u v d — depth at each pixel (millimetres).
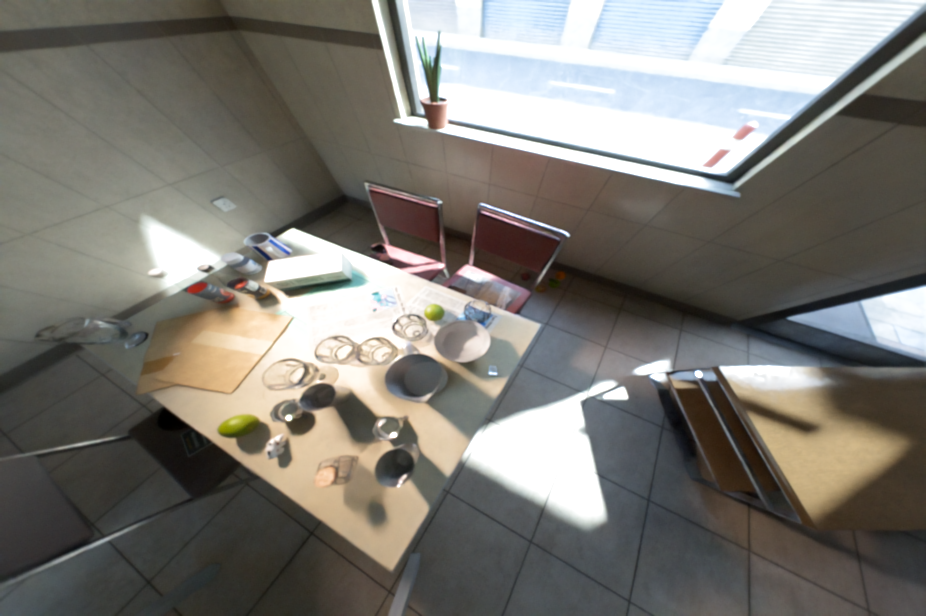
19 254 1019
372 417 552
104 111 997
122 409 1162
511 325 705
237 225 1606
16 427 1107
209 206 1435
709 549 929
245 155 1441
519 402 1229
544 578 874
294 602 826
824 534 963
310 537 920
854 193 756
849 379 926
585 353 1397
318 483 412
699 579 882
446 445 523
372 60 1022
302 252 860
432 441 527
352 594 840
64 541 476
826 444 793
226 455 715
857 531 971
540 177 1171
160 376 586
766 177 812
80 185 1046
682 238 1137
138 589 834
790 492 727
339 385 592
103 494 978
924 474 751
